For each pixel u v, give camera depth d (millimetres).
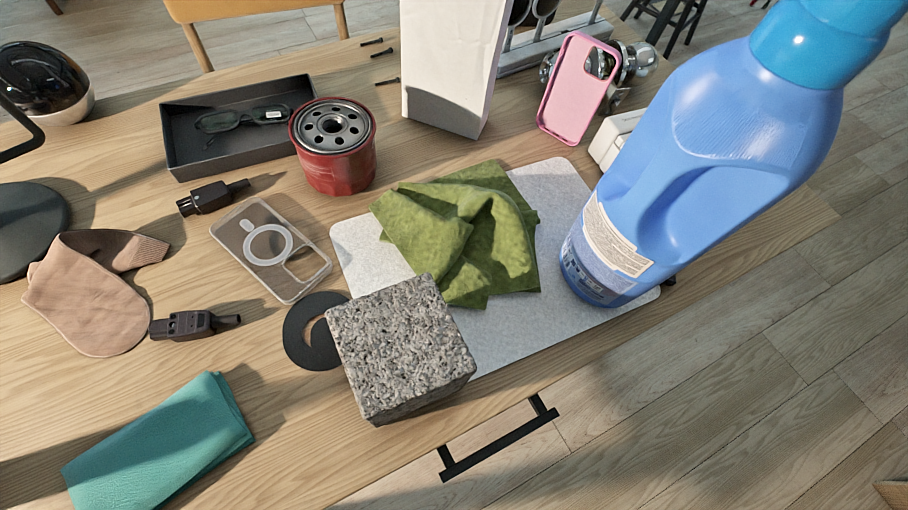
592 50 585
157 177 510
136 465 346
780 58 209
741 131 232
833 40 192
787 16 203
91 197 489
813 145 226
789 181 241
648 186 297
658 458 1099
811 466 1116
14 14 1761
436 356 322
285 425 387
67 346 406
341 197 516
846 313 1356
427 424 398
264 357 416
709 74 241
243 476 365
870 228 1541
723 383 1211
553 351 442
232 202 501
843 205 1587
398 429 394
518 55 638
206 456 355
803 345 1289
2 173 496
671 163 272
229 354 415
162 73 1652
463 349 326
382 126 578
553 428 1117
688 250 328
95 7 1821
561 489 1047
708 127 243
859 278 1427
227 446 364
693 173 280
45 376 391
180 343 416
